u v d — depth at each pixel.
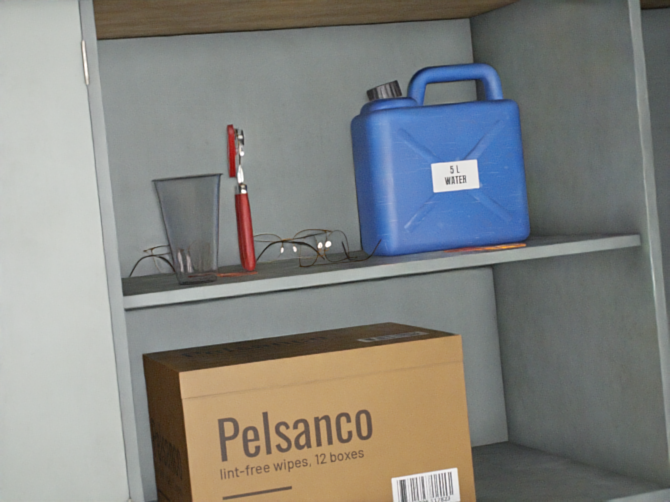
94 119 1.703
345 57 2.340
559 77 2.149
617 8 1.977
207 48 2.261
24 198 1.657
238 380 1.874
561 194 2.181
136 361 2.225
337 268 1.869
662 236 2.567
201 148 2.259
